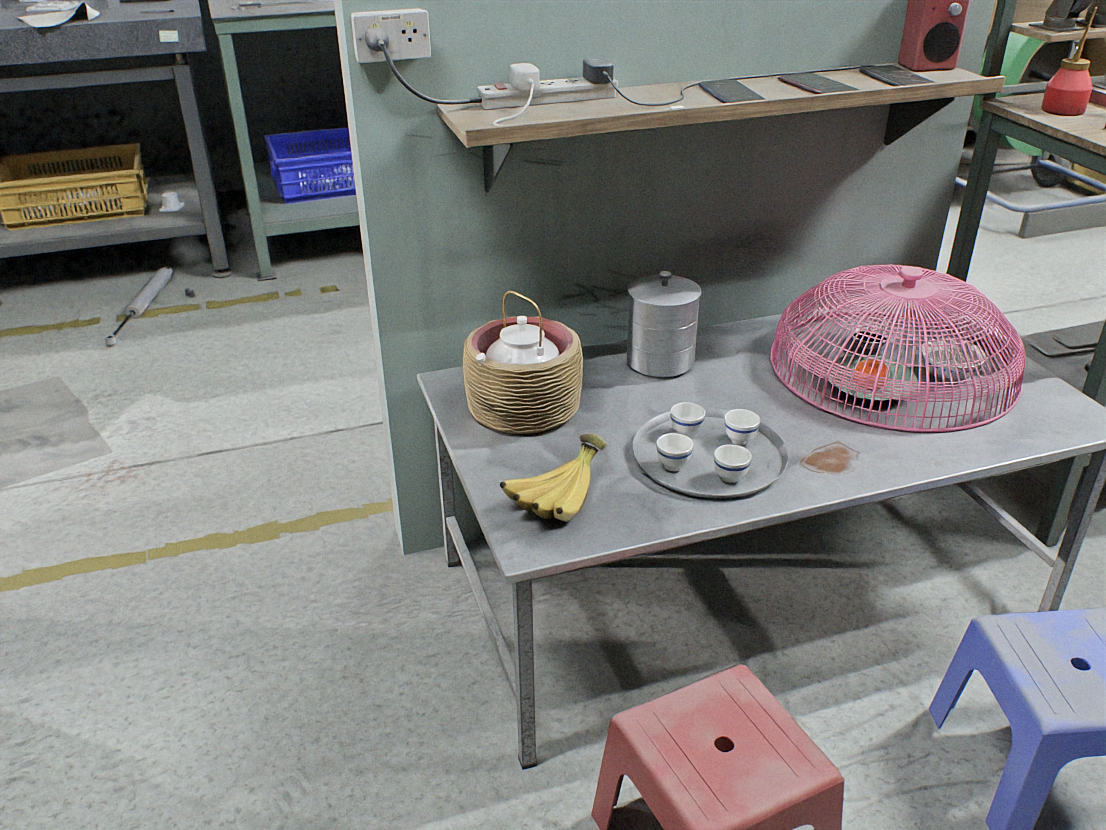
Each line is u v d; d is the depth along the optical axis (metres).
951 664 1.714
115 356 2.934
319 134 3.669
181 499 2.337
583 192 1.858
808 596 2.045
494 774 1.678
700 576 2.099
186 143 3.778
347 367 2.870
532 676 1.574
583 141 1.806
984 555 2.151
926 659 1.895
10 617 2.004
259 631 1.967
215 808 1.625
